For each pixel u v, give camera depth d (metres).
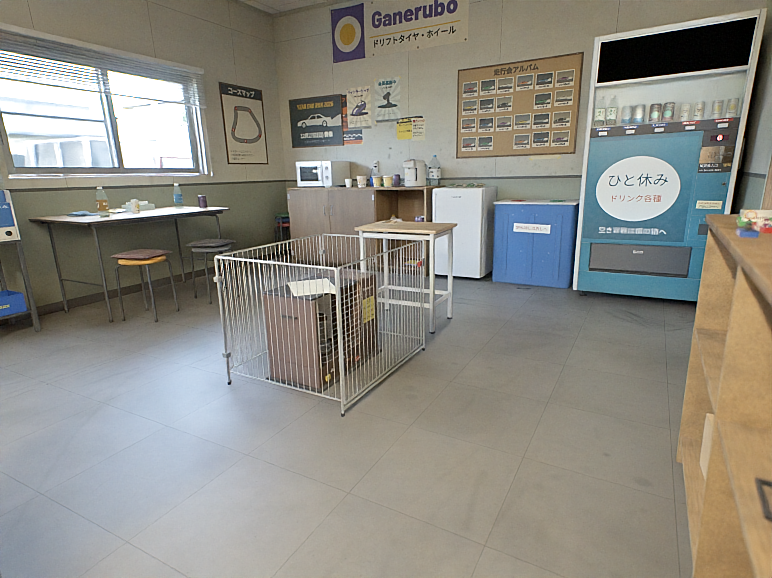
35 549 1.333
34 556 1.309
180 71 4.319
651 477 1.556
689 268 3.186
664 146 3.102
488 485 1.525
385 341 2.814
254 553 1.283
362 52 4.776
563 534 1.323
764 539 0.675
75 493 1.552
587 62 3.847
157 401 2.148
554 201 3.915
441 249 4.316
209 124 4.640
